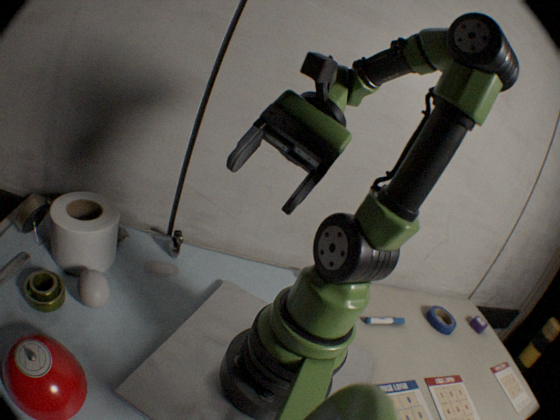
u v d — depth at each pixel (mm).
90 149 616
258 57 575
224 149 664
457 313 880
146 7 482
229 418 351
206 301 556
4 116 515
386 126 676
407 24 553
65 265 464
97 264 497
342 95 340
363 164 717
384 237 277
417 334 707
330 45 575
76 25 462
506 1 490
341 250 299
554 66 588
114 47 514
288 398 271
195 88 591
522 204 855
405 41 255
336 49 580
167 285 572
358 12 538
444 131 227
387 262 307
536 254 1024
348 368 516
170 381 372
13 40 420
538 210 888
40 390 220
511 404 491
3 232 447
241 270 712
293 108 321
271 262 789
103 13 465
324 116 323
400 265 889
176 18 508
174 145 645
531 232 940
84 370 328
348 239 294
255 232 773
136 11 482
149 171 665
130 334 431
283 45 567
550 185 837
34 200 467
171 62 556
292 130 316
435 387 531
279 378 340
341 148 319
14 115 524
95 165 636
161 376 373
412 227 267
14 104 510
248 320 552
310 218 771
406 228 264
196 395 368
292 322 346
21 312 338
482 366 637
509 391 540
